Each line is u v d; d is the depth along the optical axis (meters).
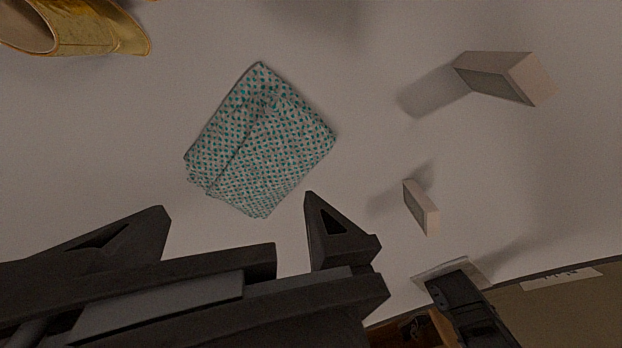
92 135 0.351
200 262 0.072
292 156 0.336
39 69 0.304
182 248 0.502
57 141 0.356
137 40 0.266
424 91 0.320
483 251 0.523
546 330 1.151
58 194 0.410
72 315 0.069
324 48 0.287
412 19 0.274
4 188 0.401
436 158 0.383
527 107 0.339
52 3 0.196
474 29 0.283
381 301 0.077
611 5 0.282
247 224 0.466
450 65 0.303
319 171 0.394
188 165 0.356
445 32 0.283
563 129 0.360
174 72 0.302
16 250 0.481
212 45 0.285
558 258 0.531
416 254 0.531
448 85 0.317
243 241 0.496
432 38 0.286
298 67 0.299
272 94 0.274
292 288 0.076
